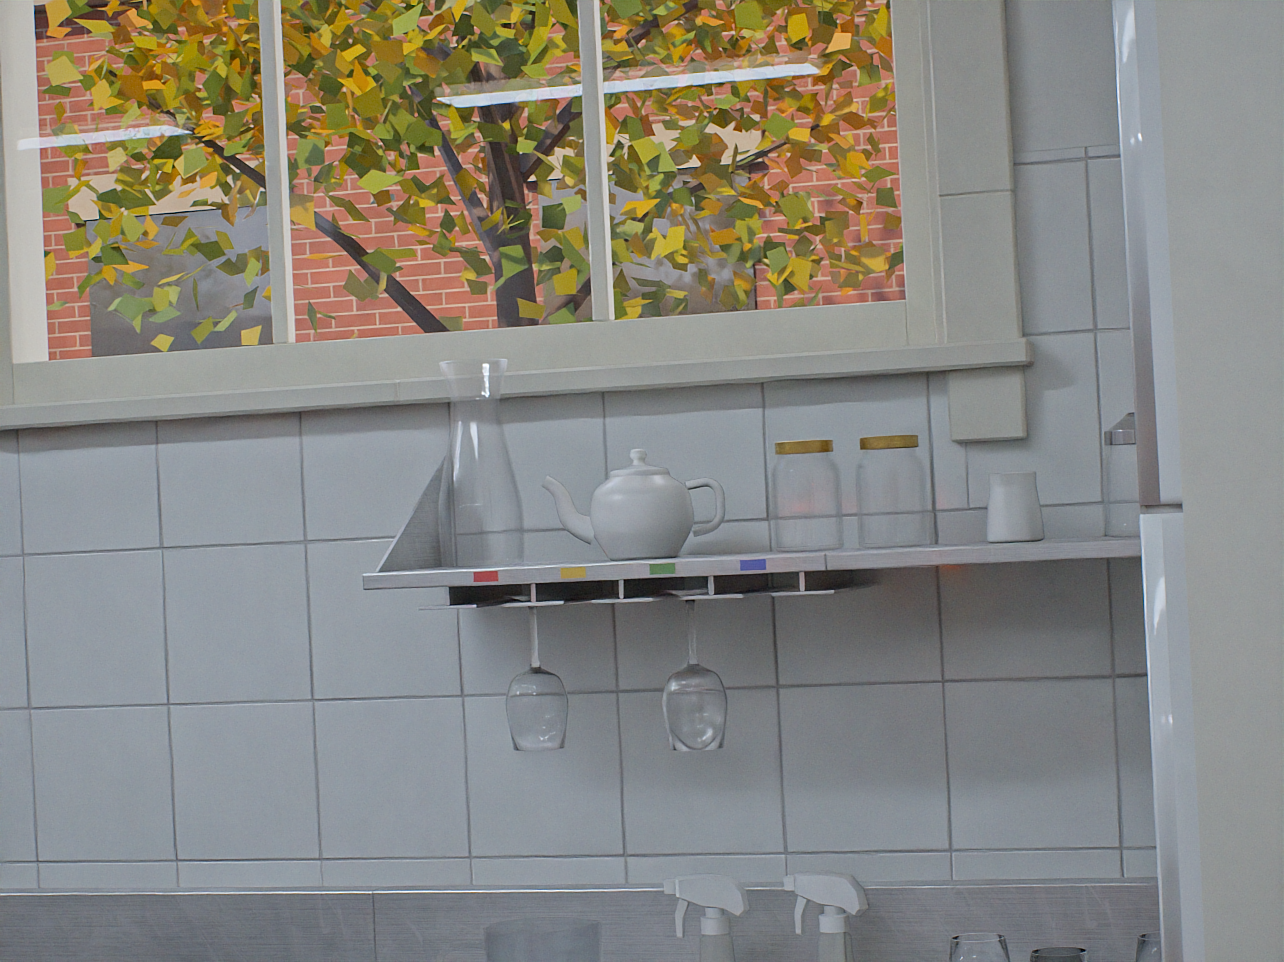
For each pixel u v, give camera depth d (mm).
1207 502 883
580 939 3352
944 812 3278
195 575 3553
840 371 3264
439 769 3458
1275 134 877
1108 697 3223
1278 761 876
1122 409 3220
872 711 3303
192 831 3553
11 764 3628
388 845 3477
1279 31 877
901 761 3293
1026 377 3252
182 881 3557
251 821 3530
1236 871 880
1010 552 2976
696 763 3364
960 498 3273
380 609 3481
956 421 3251
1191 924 884
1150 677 888
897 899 3242
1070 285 3238
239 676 3535
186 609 3557
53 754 3610
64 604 3607
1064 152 3240
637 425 3386
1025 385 3252
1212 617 882
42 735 3615
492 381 3387
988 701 3263
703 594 3126
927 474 3285
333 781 3498
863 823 3305
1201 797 883
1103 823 3224
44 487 3615
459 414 3452
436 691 3459
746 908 3197
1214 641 882
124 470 3582
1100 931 3175
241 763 3534
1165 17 887
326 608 3502
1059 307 3241
